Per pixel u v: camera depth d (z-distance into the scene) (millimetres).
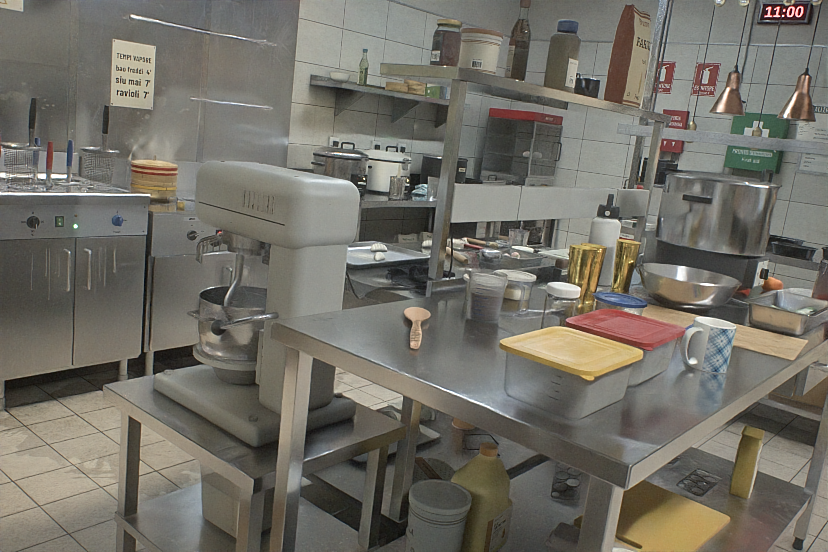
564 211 2375
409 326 1568
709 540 2151
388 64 1950
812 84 4814
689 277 2241
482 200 2016
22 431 2788
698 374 1471
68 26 3461
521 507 2213
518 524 2113
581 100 2287
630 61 2669
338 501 2555
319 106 4721
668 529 2156
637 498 2326
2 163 3318
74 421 2923
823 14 4746
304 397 1527
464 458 2545
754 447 2409
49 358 3009
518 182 5753
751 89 5056
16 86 3347
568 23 2336
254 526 1661
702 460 2720
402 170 4744
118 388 1974
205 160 4173
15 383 3219
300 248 1694
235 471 1620
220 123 4195
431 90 5233
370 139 5131
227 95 4190
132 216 3146
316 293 1753
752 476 2423
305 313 1740
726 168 5202
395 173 4716
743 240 2345
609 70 2712
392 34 5072
